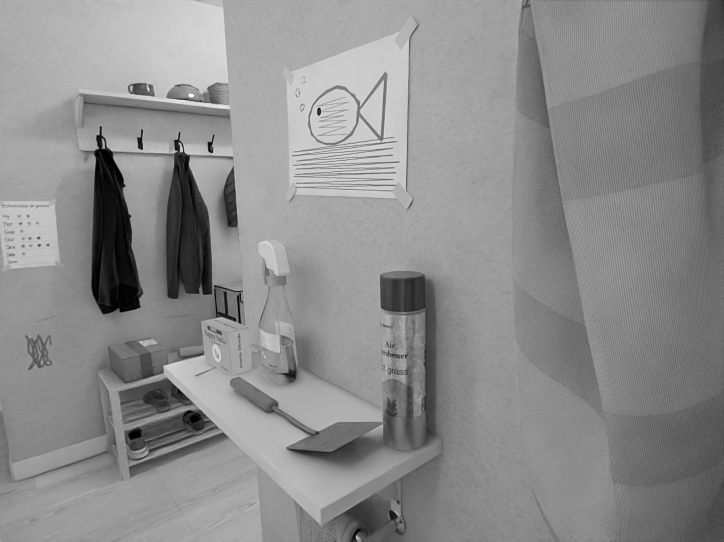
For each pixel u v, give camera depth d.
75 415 2.102
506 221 0.463
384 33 0.565
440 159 0.521
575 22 0.218
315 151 0.715
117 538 1.613
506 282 0.472
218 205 2.466
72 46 1.946
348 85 0.630
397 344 0.527
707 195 0.214
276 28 0.761
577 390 0.320
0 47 1.784
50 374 2.018
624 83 0.205
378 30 0.573
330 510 0.456
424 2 0.510
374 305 0.649
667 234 0.203
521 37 0.302
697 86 0.193
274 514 1.028
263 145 0.848
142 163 2.187
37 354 1.977
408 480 0.638
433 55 0.509
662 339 0.212
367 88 0.600
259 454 0.551
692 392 0.218
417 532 0.637
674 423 0.223
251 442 0.578
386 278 0.523
